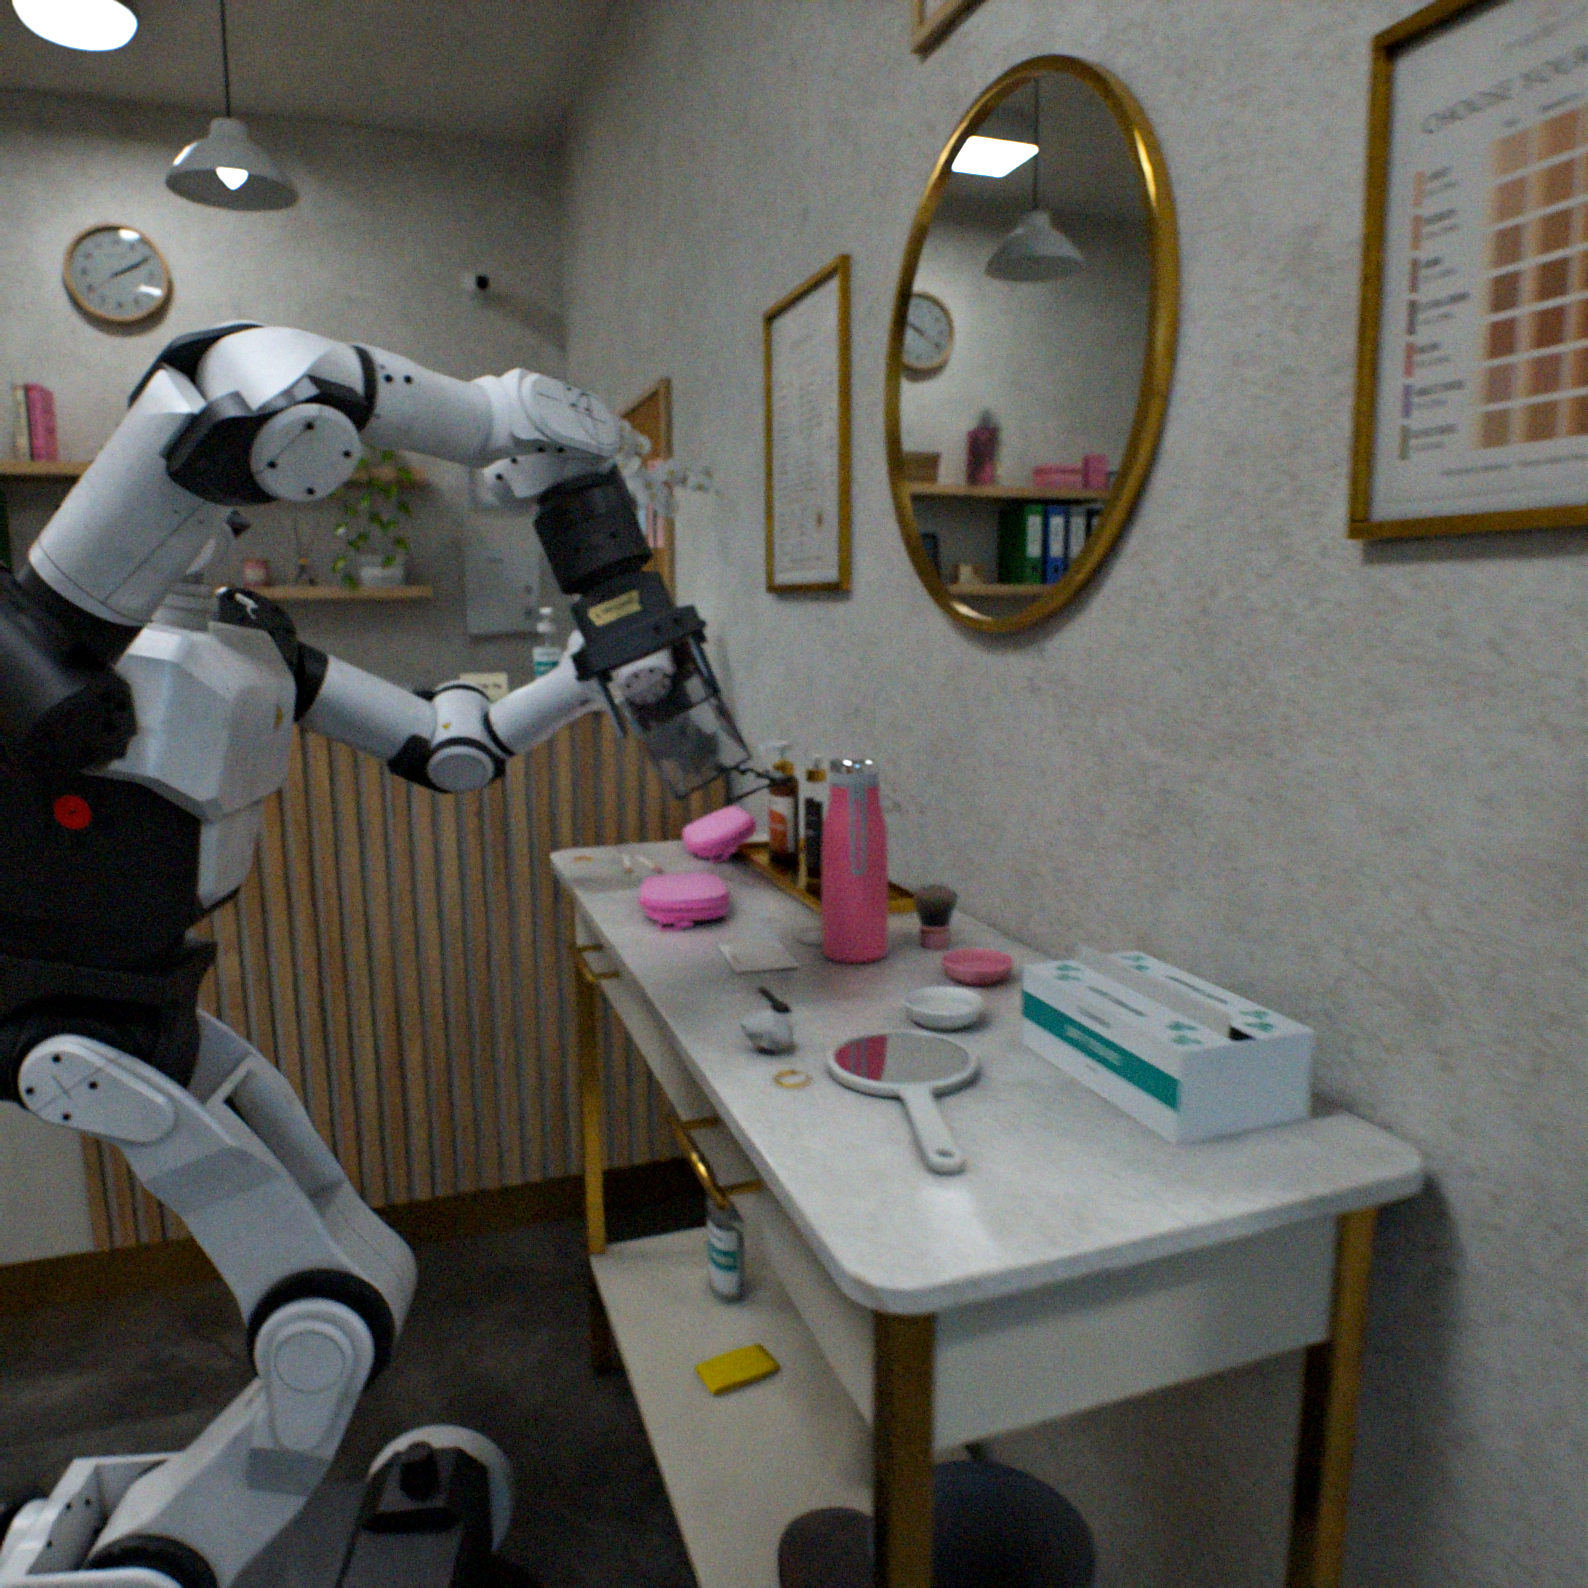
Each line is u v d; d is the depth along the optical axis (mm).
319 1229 1133
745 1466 1440
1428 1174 825
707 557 2520
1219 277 971
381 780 2205
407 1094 2308
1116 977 967
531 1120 2383
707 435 2463
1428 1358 833
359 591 3774
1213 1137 835
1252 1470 1021
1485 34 717
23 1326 2077
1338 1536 855
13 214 3513
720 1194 915
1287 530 918
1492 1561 788
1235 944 1006
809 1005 1124
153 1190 1087
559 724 1433
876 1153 818
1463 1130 795
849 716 1809
